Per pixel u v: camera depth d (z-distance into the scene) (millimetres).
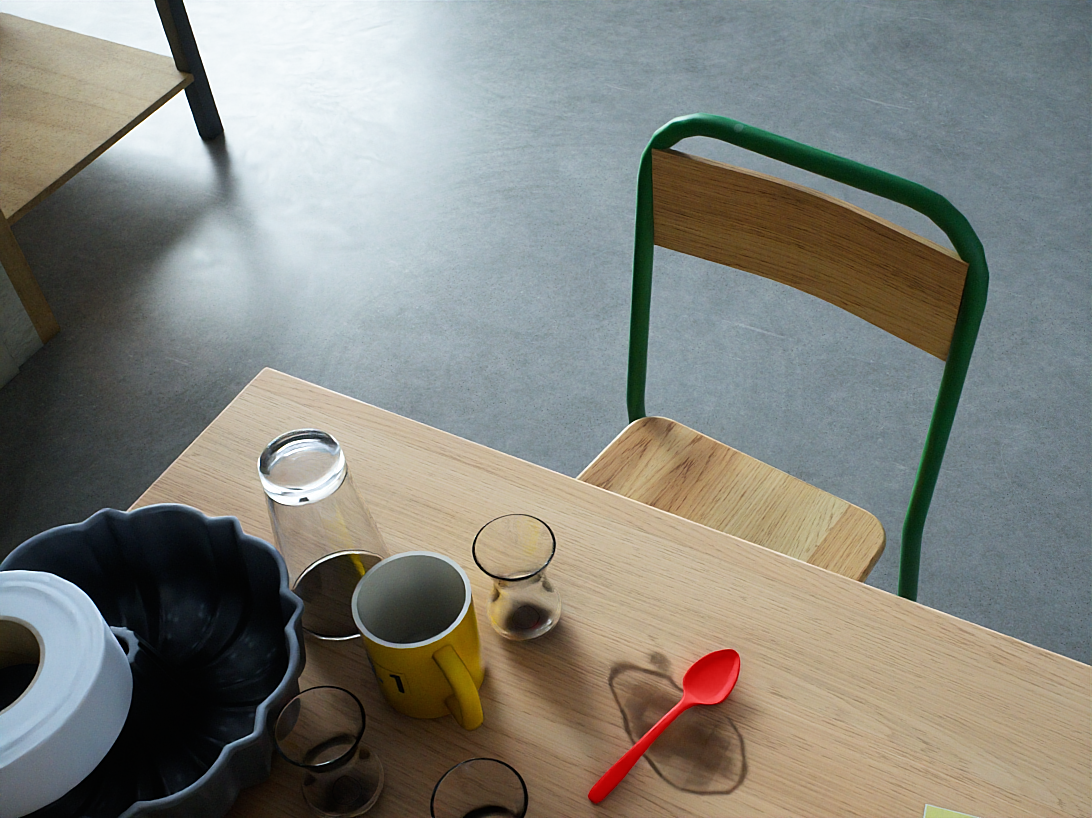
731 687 913
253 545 914
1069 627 1814
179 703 894
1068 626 1816
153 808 781
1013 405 2102
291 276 2421
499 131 2698
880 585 1880
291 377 1162
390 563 898
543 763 892
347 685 942
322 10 3072
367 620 902
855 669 928
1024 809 850
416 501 1056
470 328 2297
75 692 773
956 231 1128
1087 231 2380
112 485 2094
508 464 1077
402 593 925
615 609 974
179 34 2549
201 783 788
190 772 894
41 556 934
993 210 2436
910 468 2025
